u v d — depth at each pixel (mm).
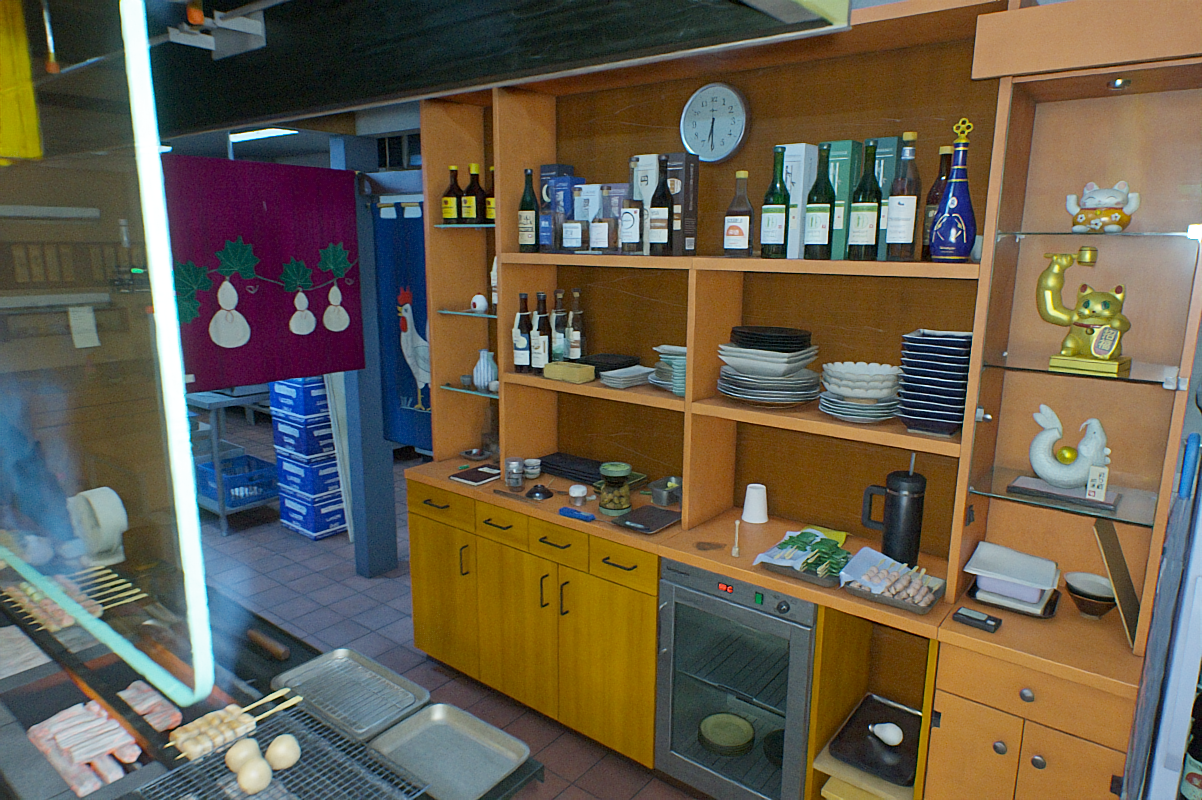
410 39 1157
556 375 2746
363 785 977
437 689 3127
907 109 2159
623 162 2777
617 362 2730
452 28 1100
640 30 871
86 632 1497
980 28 1725
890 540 2176
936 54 2092
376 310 3950
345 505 4600
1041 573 1964
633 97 2708
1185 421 1889
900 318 2261
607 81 2627
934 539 2301
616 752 2724
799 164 2196
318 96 1264
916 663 2397
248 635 1475
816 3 706
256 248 3370
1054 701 1763
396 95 1165
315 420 4537
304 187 3510
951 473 2240
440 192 3049
